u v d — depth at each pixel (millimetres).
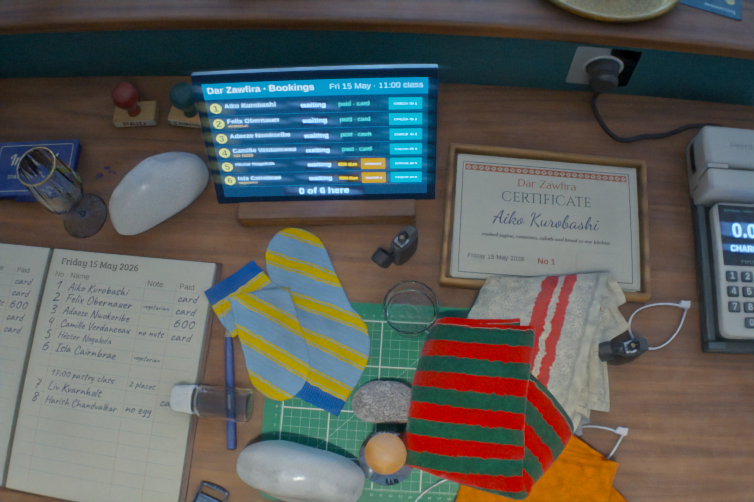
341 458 716
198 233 849
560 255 813
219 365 795
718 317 770
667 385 773
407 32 801
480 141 880
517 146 876
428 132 769
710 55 798
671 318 798
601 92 860
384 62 873
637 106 892
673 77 849
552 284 766
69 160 871
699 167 817
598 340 724
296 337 792
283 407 775
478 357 718
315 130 768
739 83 844
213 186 869
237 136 773
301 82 727
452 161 850
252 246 842
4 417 766
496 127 886
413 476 746
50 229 857
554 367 716
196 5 799
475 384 706
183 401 741
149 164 791
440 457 703
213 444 766
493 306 757
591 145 875
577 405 731
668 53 805
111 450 752
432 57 857
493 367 711
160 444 754
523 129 884
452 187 851
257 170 805
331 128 766
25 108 919
